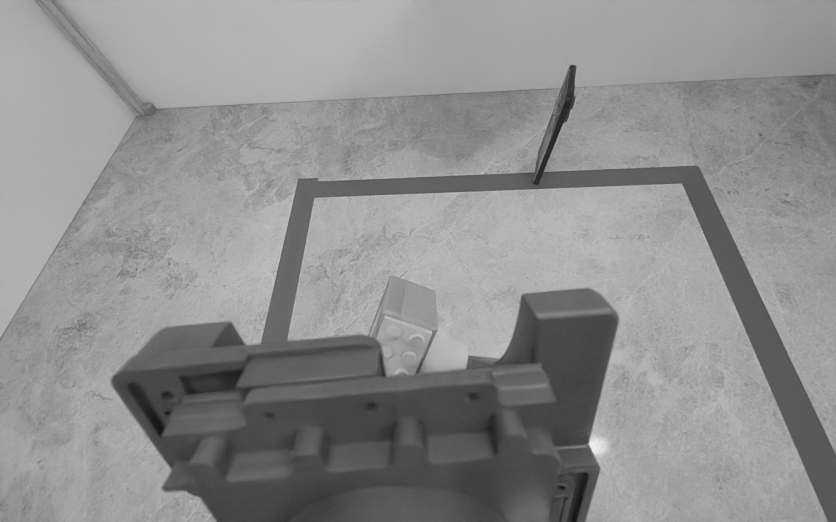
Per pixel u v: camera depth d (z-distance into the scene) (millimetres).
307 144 658
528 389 74
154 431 88
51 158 578
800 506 348
